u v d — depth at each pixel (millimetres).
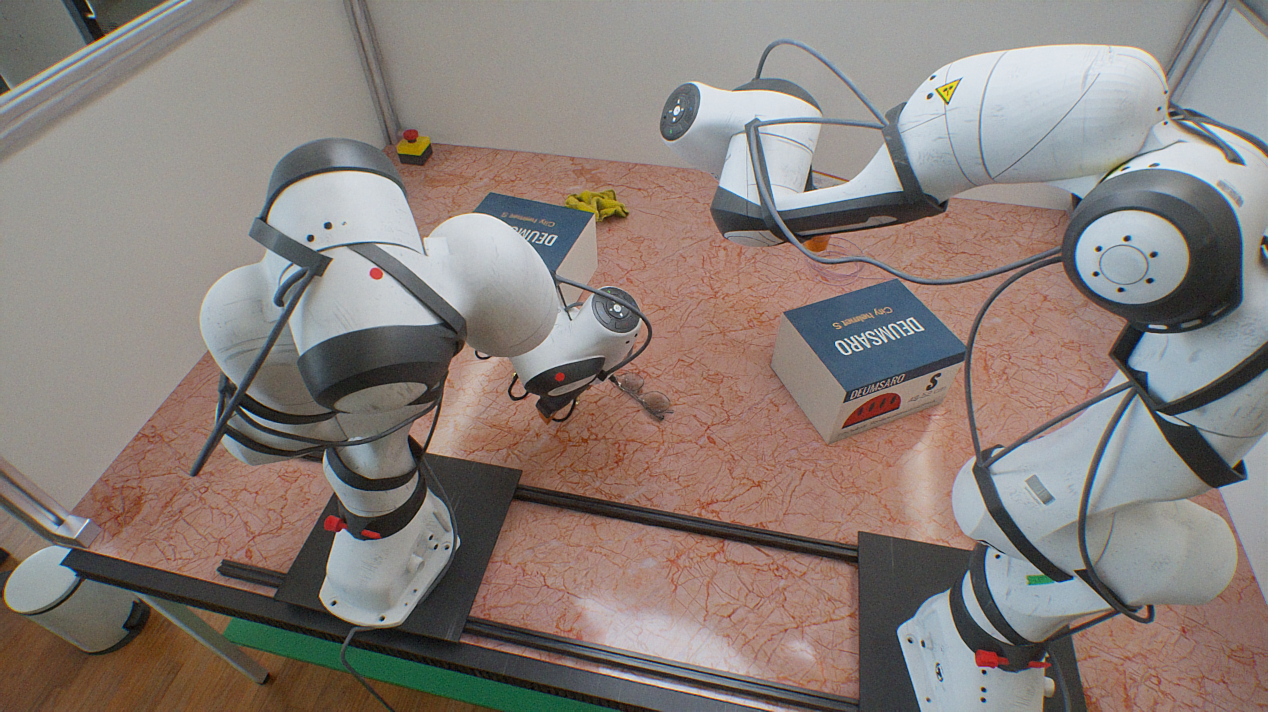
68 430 1079
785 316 1186
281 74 1439
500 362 1319
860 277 1469
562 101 1719
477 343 614
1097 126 479
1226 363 474
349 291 466
